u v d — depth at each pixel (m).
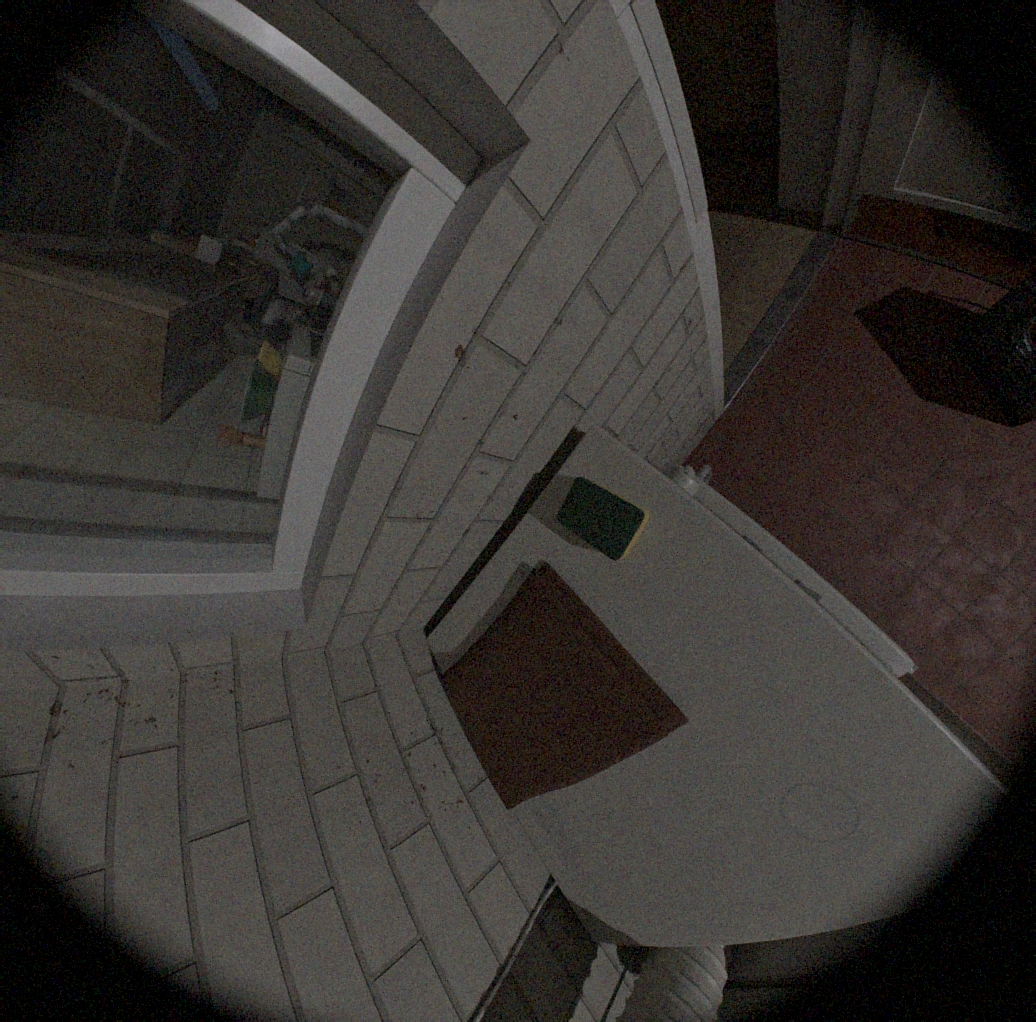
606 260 0.244
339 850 0.215
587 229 0.212
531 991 0.140
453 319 0.210
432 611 0.554
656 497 0.289
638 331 0.341
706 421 0.809
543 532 0.388
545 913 0.225
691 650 0.237
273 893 0.150
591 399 0.381
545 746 0.303
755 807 0.156
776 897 0.112
